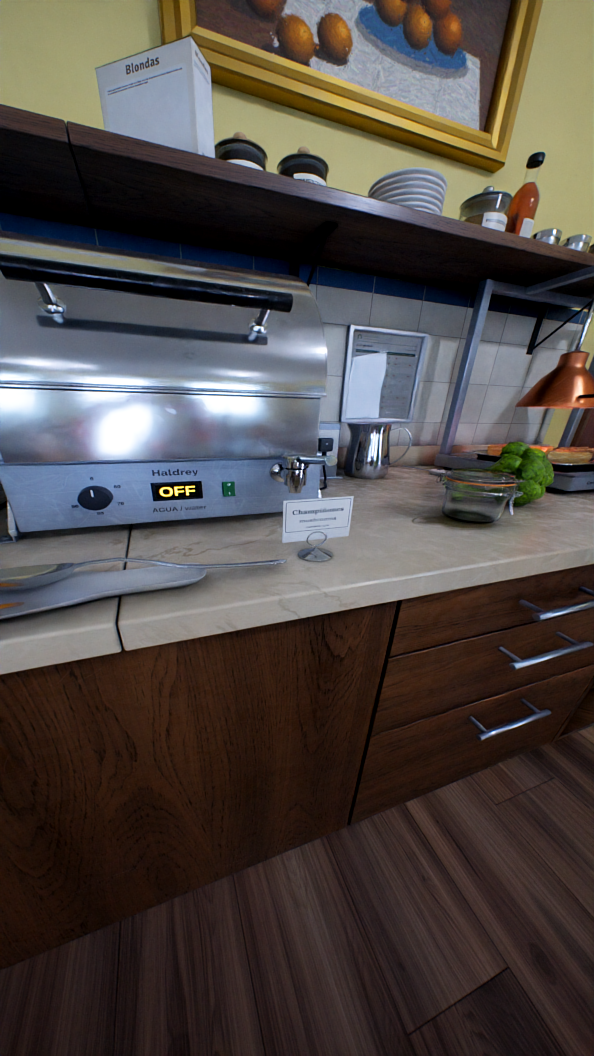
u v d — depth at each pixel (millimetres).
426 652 485
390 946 581
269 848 604
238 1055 480
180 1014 512
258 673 389
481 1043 493
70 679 311
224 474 463
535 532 497
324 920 609
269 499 502
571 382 788
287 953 571
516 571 415
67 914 486
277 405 424
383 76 687
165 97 495
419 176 631
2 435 348
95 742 355
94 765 370
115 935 587
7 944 470
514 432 1235
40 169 497
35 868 416
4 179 520
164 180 515
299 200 557
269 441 442
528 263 769
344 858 695
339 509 383
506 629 533
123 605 292
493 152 789
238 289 336
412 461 1107
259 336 400
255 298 343
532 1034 501
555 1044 494
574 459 828
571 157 881
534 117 813
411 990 537
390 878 666
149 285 312
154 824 456
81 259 359
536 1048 490
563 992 538
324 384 438
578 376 786
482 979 549
